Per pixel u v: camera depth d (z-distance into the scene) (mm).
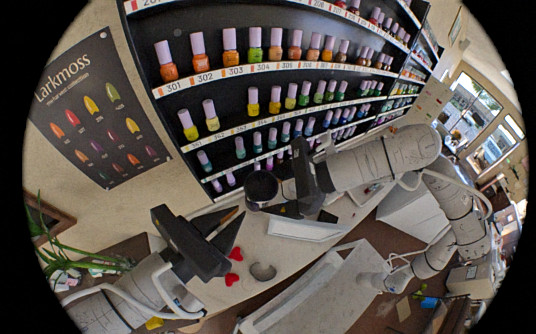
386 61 397
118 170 254
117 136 205
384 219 1527
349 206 715
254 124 326
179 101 247
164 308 429
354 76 449
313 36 237
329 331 462
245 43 223
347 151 240
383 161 196
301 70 339
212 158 427
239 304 1006
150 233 532
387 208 1436
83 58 70
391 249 1352
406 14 203
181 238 147
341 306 546
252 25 197
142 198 370
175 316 107
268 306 875
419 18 226
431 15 255
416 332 639
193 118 296
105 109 154
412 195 1079
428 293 926
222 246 211
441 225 975
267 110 369
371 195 756
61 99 73
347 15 183
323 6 157
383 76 531
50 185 110
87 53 70
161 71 159
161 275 126
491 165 1637
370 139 1073
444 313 467
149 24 108
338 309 537
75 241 239
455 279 804
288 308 807
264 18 193
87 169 186
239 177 550
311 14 213
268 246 582
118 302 71
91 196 229
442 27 344
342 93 419
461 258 1098
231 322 887
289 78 344
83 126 135
